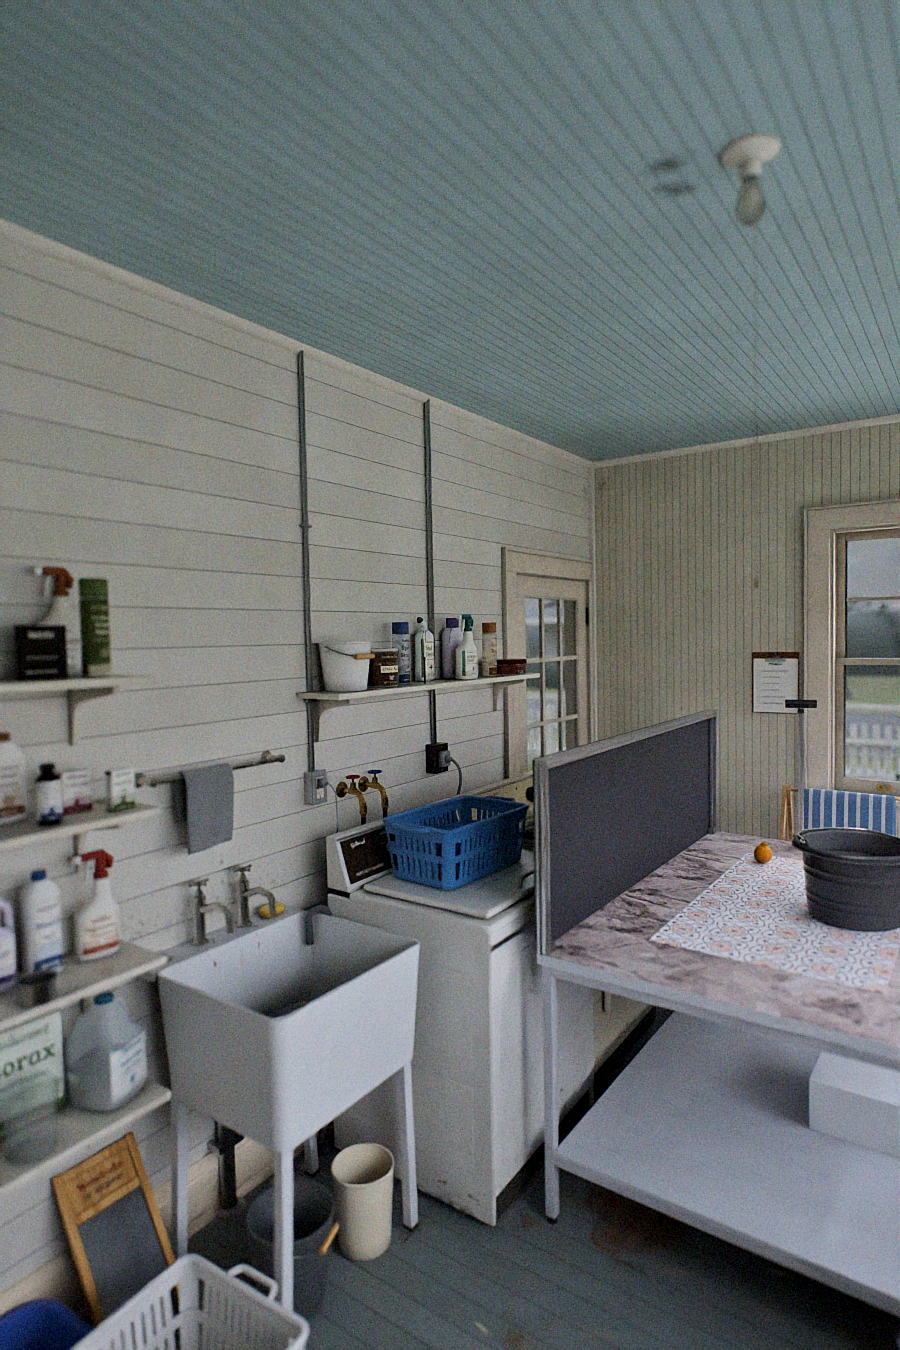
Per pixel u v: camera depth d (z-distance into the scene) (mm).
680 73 1366
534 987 2389
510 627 3736
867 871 2301
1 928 1747
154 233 1869
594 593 4501
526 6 1214
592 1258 2135
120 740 2082
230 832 2268
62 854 1954
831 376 3026
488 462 3595
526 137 1534
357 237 1905
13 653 1852
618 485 4412
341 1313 1977
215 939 2263
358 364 2792
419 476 3162
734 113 1475
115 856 2073
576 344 2639
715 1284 2043
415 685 2876
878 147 1588
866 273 2152
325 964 2436
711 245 1979
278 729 2546
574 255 2017
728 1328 1913
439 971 2285
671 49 1310
